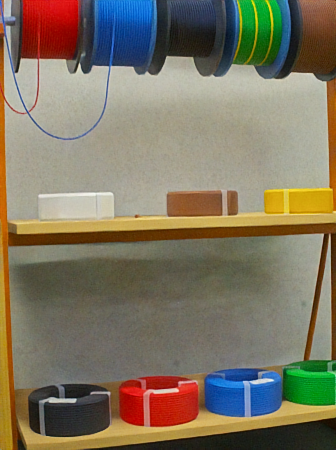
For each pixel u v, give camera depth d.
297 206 1.532
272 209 1.565
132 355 1.906
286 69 1.634
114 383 1.818
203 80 1.944
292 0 1.588
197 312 1.955
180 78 1.925
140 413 1.451
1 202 1.506
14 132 1.803
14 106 1.801
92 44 1.462
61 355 1.851
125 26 1.468
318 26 1.590
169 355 1.935
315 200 1.534
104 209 1.420
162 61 1.519
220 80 1.958
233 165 1.975
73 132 1.846
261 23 1.563
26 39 1.436
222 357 1.979
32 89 1.813
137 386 1.535
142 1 1.478
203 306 1.960
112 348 1.890
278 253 2.020
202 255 1.955
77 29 1.453
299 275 2.040
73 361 1.861
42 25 1.430
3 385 0.581
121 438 1.397
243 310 1.994
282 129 2.015
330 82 1.741
